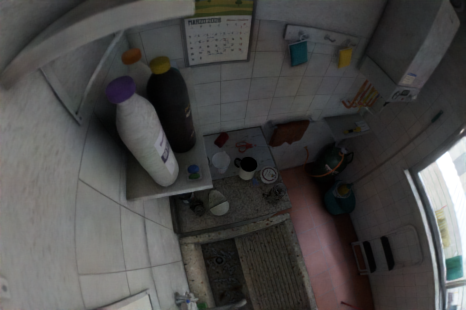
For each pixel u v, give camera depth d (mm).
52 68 157
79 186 217
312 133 1456
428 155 800
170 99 299
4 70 62
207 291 755
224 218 872
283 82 887
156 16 102
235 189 955
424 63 476
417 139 856
